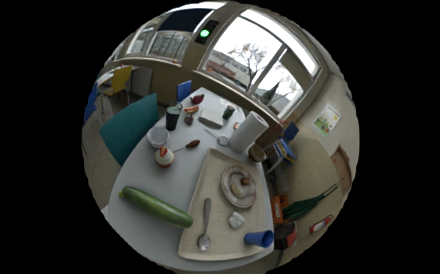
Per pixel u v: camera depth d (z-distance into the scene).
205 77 1.104
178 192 0.241
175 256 0.077
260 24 0.474
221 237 0.185
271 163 1.851
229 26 0.620
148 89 1.215
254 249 0.162
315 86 0.955
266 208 0.340
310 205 0.663
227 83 1.319
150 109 0.386
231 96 1.417
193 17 0.401
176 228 0.158
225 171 0.366
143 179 0.202
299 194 0.989
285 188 1.293
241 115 1.064
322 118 0.954
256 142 2.106
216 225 0.214
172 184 0.248
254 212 0.301
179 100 0.711
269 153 2.089
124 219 0.076
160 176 0.242
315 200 0.620
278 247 0.360
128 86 1.039
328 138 0.791
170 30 0.538
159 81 1.197
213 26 0.572
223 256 0.123
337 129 0.604
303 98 1.229
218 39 0.810
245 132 0.445
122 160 0.241
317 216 0.429
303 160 1.194
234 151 0.522
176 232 0.149
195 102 0.647
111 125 0.161
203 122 0.565
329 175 0.603
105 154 0.462
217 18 0.453
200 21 0.506
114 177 0.445
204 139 0.466
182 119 0.483
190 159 0.347
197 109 0.581
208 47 0.887
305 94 1.180
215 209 0.255
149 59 0.779
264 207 0.318
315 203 0.601
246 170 0.430
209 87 1.326
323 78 0.724
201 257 0.102
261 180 0.433
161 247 0.083
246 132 0.441
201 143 0.436
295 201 0.986
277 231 0.646
